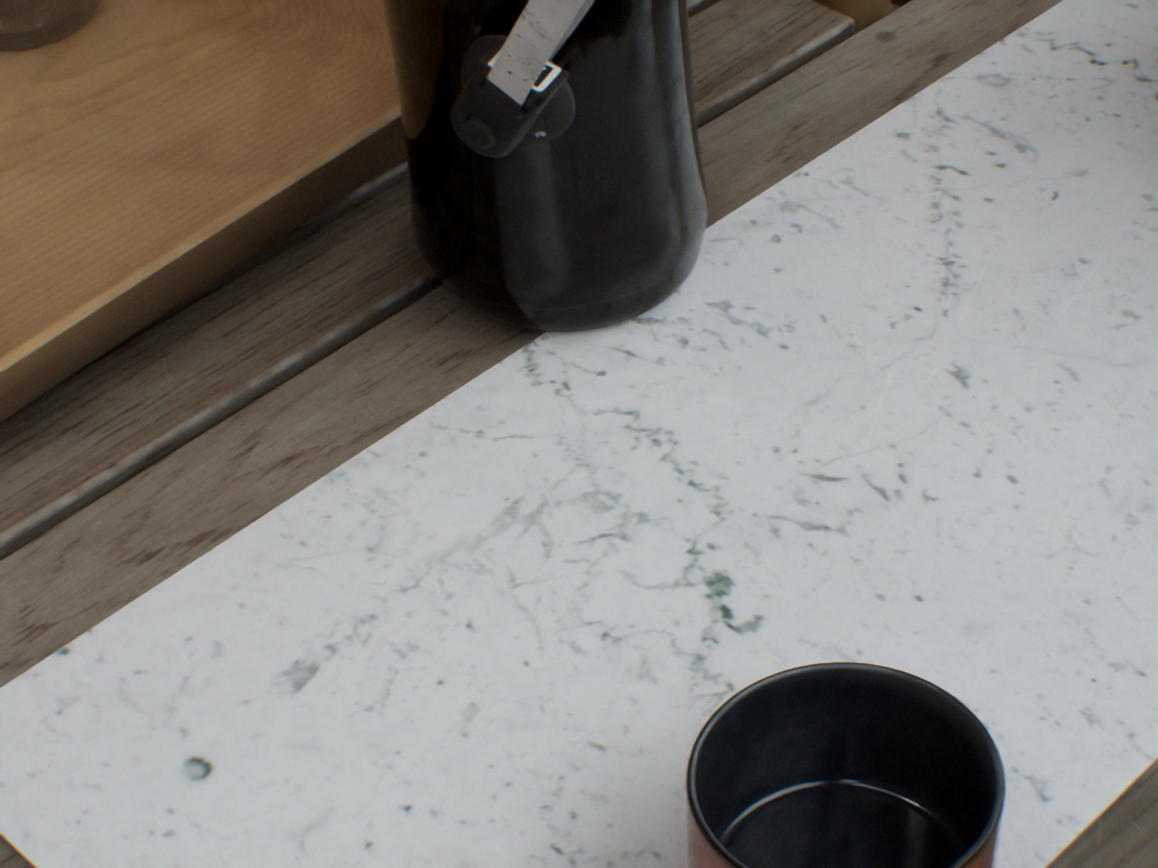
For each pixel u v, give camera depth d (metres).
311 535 0.739
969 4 0.965
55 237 0.862
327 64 0.942
